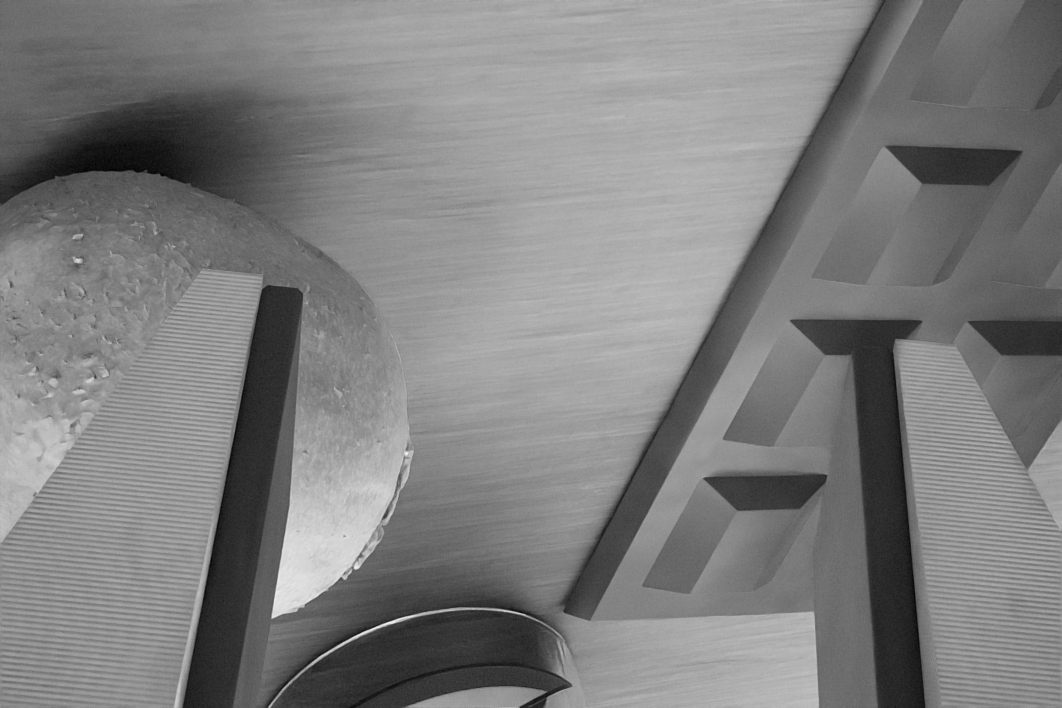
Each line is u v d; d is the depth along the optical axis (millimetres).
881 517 141
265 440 141
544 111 369
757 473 429
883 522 140
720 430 419
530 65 362
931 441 144
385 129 362
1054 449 456
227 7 340
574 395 410
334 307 339
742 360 409
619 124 374
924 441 144
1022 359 422
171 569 130
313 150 361
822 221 393
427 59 356
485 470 416
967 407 147
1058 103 391
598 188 382
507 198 378
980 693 128
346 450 338
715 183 388
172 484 135
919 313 414
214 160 357
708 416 416
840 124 383
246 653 133
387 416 343
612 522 432
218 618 131
